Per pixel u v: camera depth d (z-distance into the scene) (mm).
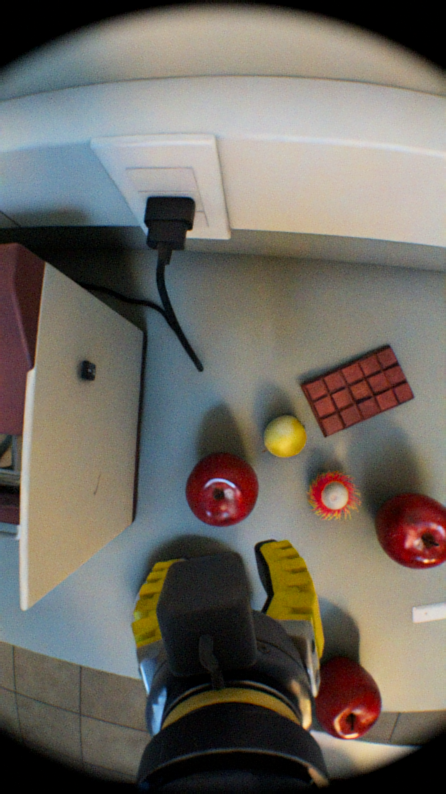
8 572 436
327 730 309
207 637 79
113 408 336
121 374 351
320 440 401
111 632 418
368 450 394
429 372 390
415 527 310
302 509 399
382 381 386
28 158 217
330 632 389
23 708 1360
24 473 210
